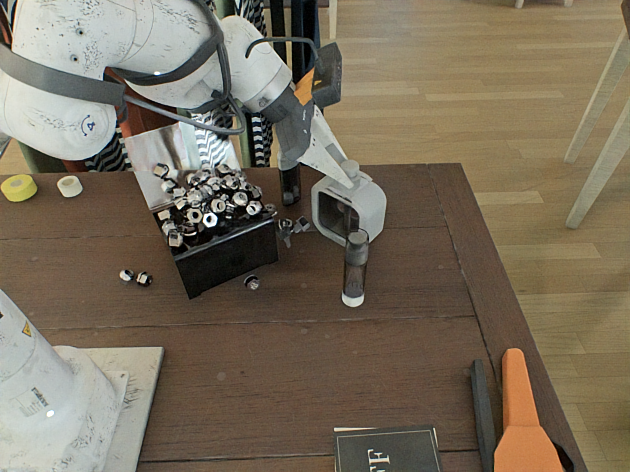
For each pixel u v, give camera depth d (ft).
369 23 11.315
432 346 2.093
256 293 2.316
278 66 1.851
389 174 2.982
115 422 1.816
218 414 1.883
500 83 9.103
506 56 9.946
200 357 2.067
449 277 2.375
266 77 1.820
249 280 2.283
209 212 2.178
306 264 2.448
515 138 7.753
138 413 1.852
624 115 4.997
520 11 11.760
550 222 6.319
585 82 9.094
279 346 2.102
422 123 8.111
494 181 6.956
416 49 10.242
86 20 1.148
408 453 1.761
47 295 2.322
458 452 1.769
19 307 2.271
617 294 5.448
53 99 1.176
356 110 8.444
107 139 1.349
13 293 2.333
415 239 2.569
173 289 2.340
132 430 1.805
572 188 6.821
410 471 1.715
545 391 1.937
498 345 2.093
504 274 2.385
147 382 1.946
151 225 2.671
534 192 6.767
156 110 1.347
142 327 2.184
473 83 9.115
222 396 1.937
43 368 1.482
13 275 2.417
